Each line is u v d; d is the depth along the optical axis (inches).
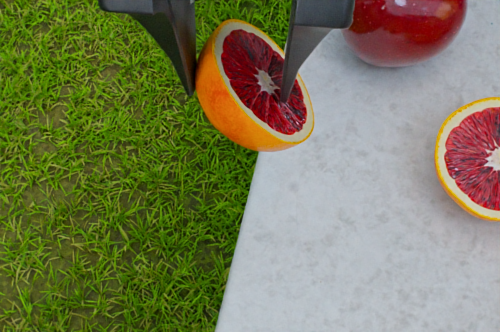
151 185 51.48
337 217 20.32
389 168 20.84
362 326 19.24
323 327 19.24
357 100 21.62
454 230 20.18
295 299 19.50
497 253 19.95
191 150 52.65
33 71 54.59
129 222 50.90
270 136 16.68
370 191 20.60
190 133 52.66
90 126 52.71
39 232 50.57
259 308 19.42
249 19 56.45
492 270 19.78
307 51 15.27
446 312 19.37
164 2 13.89
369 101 21.61
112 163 52.49
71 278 49.39
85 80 54.90
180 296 49.03
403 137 21.19
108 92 54.24
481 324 19.26
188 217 50.26
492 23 22.56
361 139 21.17
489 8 22.75
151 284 49.33
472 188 19.31
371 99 21.63
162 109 53.79
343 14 12.83
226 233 50.60
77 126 53.51
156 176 52.12
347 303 19.46
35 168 52.16
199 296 48.84
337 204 20.46
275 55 18.33
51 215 50.52
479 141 19.64
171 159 52.59
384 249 19.99
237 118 16.46
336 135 21.22
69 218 51.01
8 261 49.92
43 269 49.68
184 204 51.36
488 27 22.51
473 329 19.21
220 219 50.96
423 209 20.40
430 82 21.83
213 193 51.65
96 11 57.07
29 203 51.41
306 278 19.71
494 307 19.42
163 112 53.58
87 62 55.45
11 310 48.72
